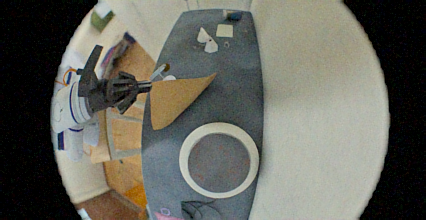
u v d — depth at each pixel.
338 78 0.063
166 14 0.439
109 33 0.721
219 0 0.372
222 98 0.338
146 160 0.315
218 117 0.331
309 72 0.119
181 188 0.304
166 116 0.280
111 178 1.116
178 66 0.354
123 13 0.240
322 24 0.052
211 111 0.333
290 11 0.109
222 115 0.332
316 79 0.106
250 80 0.345
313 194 0.082
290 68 0.174
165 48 0.367
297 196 0.114
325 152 0.085
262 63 0.341
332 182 0.058
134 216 0.758
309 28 0.084
